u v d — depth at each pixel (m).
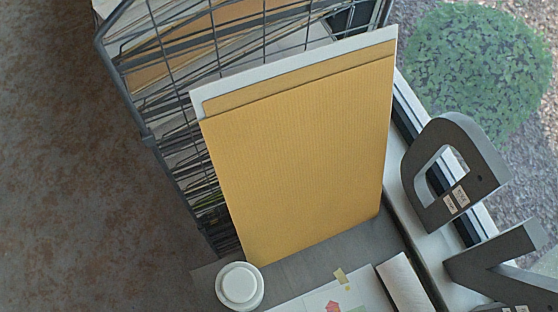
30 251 1.836
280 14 0.563
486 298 0.935
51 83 2.293
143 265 1.835
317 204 0.927
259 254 0.971
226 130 0.678
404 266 0.940
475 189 0.749
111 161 2.068
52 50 2.412
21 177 2.014
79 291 1.764
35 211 1.932
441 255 0.988
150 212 1.952
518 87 1.822
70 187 1.997
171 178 0.859
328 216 0.980
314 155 0.809
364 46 0.683
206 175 0.941
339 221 1.017
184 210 1.961
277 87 0.666
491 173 0.684
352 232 1.061
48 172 2.032
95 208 1.952
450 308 0.927
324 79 0.689
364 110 0.781
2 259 1.808
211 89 0.621
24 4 2.626
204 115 0.649
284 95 0.678
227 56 0.645
